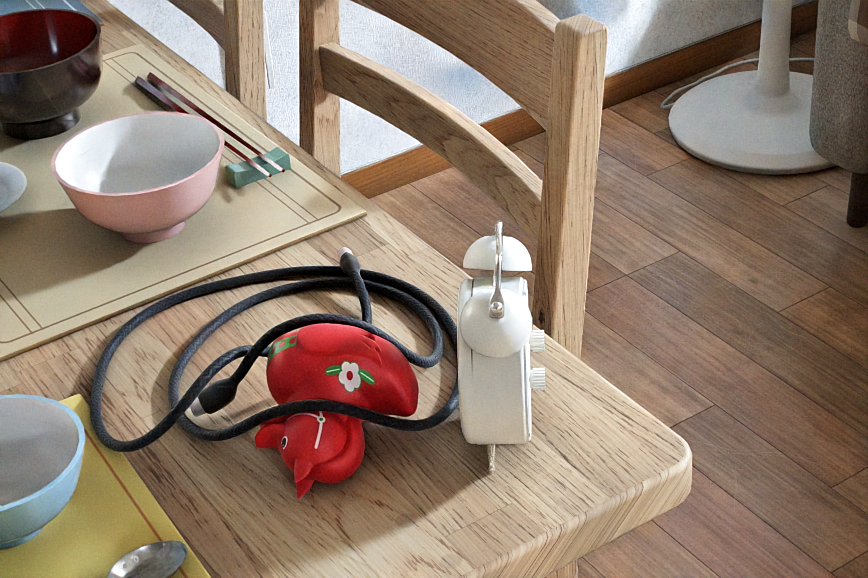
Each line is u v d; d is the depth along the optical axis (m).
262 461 0.877
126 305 1.011
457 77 2.553
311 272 1.030
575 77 1.094
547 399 0.908
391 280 1.012
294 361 0.854
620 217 2.456
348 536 0.821
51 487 0.786
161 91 1.271
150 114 1.107
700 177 2.544
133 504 0.847
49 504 0.794
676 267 2.327
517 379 0.806
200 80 1.293
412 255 1.047
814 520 1.855
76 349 0.980
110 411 0.924
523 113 2.658
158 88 1.276
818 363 2.110
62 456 0.846
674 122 2.656
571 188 1.140
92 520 0.838
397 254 1.049
